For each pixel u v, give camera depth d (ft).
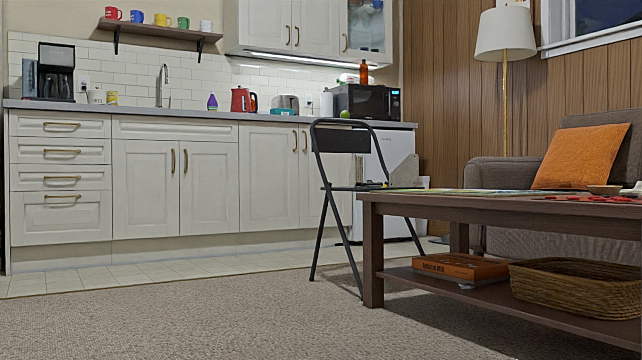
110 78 11.209
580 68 10.238
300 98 13.483
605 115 8.655
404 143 12.645
